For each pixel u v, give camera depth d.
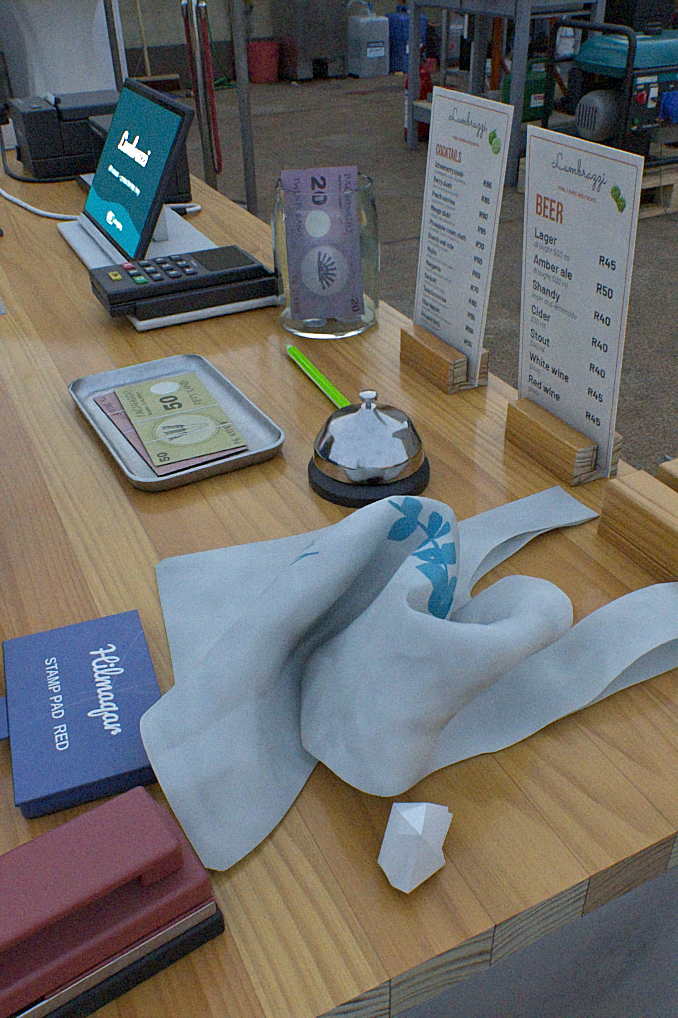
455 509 0.592
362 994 0.330
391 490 0.593
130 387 0.745
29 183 1.348
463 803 0.398
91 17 3.023
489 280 0.677
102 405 0.720
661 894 0.464
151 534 0.576
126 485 0.626
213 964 0.339
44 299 0.936
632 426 2.235
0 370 0.791
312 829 0.388
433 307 0.756
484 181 0.657
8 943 0.290
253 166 3.335
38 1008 0.309
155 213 0.926
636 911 0.460
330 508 0.596
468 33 4.829
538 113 4.192
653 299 2.946
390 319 0.868
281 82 6.872
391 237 3.567
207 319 0.879
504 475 0.626
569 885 0.363
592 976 0.478
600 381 0.577
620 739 0.426
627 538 0.539
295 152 4.866
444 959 0.345
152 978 0.335
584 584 0.523
